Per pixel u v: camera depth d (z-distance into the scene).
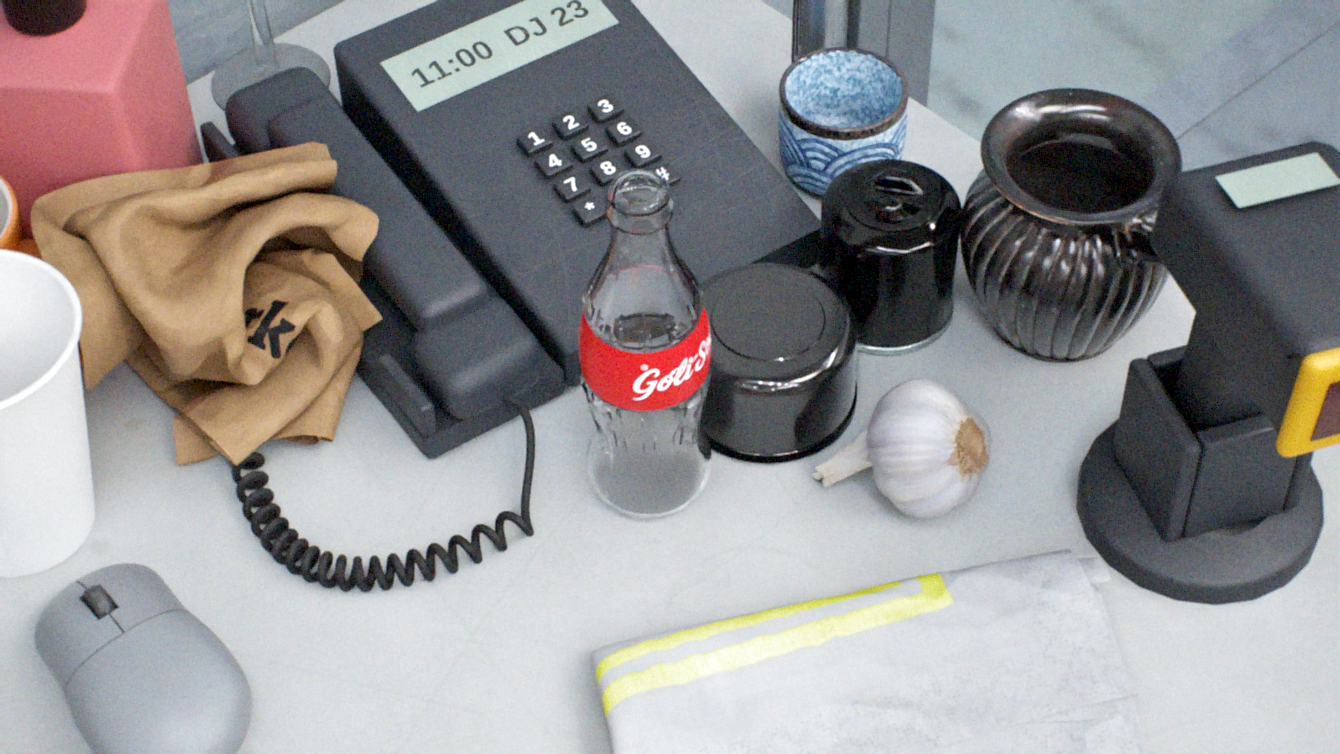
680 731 0.853
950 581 0.893
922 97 1.658
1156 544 0.906
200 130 1.036
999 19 2.326
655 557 0.925
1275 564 0.901
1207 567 0.899
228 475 0.959
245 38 1.176
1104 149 0.989
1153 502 0.903
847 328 0.943
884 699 0.867
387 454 0.965
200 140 1.103
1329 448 0.959
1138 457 0.907
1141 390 0.888
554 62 1.059
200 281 0.912
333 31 1.158
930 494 0.905
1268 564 0.901
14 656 0.897
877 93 1.073
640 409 0.877
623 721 0.847
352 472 0.959
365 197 0.977
